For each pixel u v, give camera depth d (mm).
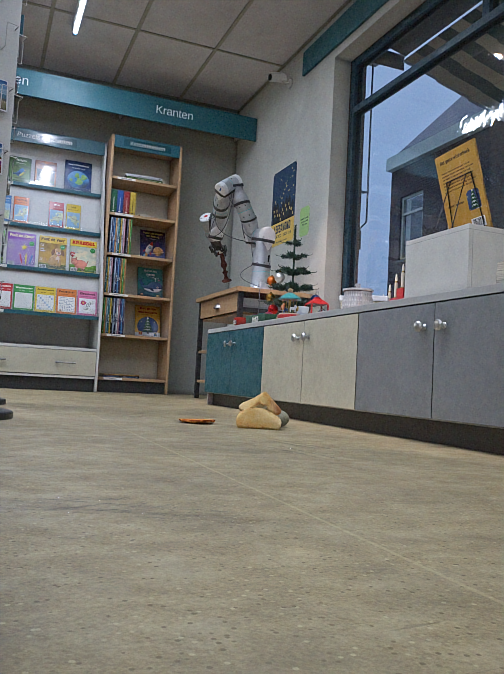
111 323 5275
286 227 4903
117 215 5331
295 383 2790
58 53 5164
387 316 2184
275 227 5097
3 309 4810
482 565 610
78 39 4928
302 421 2718
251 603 473
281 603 476
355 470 1244
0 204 2027
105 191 5435
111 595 473
